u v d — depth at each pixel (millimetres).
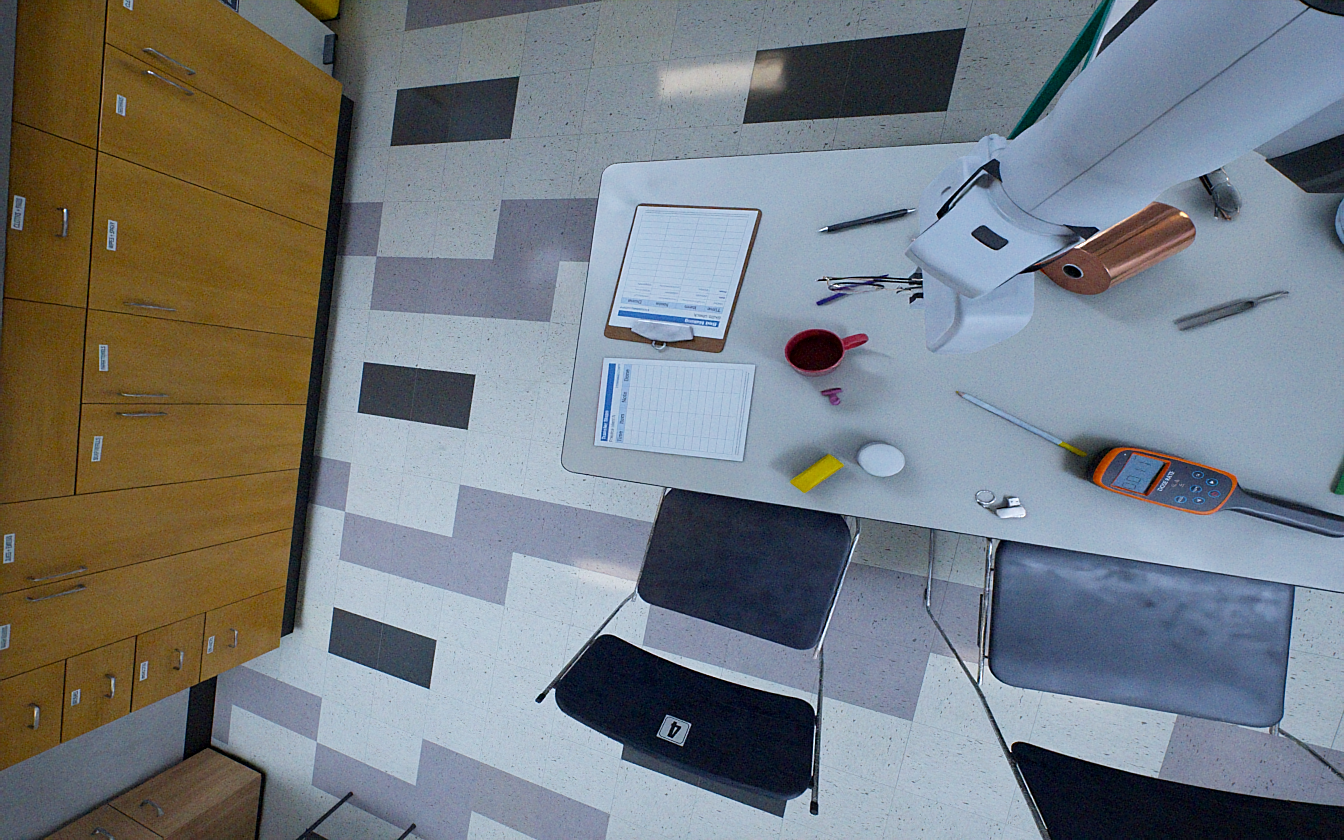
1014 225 260
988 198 262
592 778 1704
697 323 756
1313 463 547
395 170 1871
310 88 1705
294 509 1964
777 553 1031
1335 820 655
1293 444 551
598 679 882
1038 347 623
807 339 691
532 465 1732
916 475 673
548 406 1702
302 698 2142
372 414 1954
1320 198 537
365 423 1967
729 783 719
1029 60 1232
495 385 1767
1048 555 881
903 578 1369
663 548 1109
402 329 1890
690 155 1512
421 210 1840
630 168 785
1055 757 762
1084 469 613
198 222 1493
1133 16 204
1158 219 502
